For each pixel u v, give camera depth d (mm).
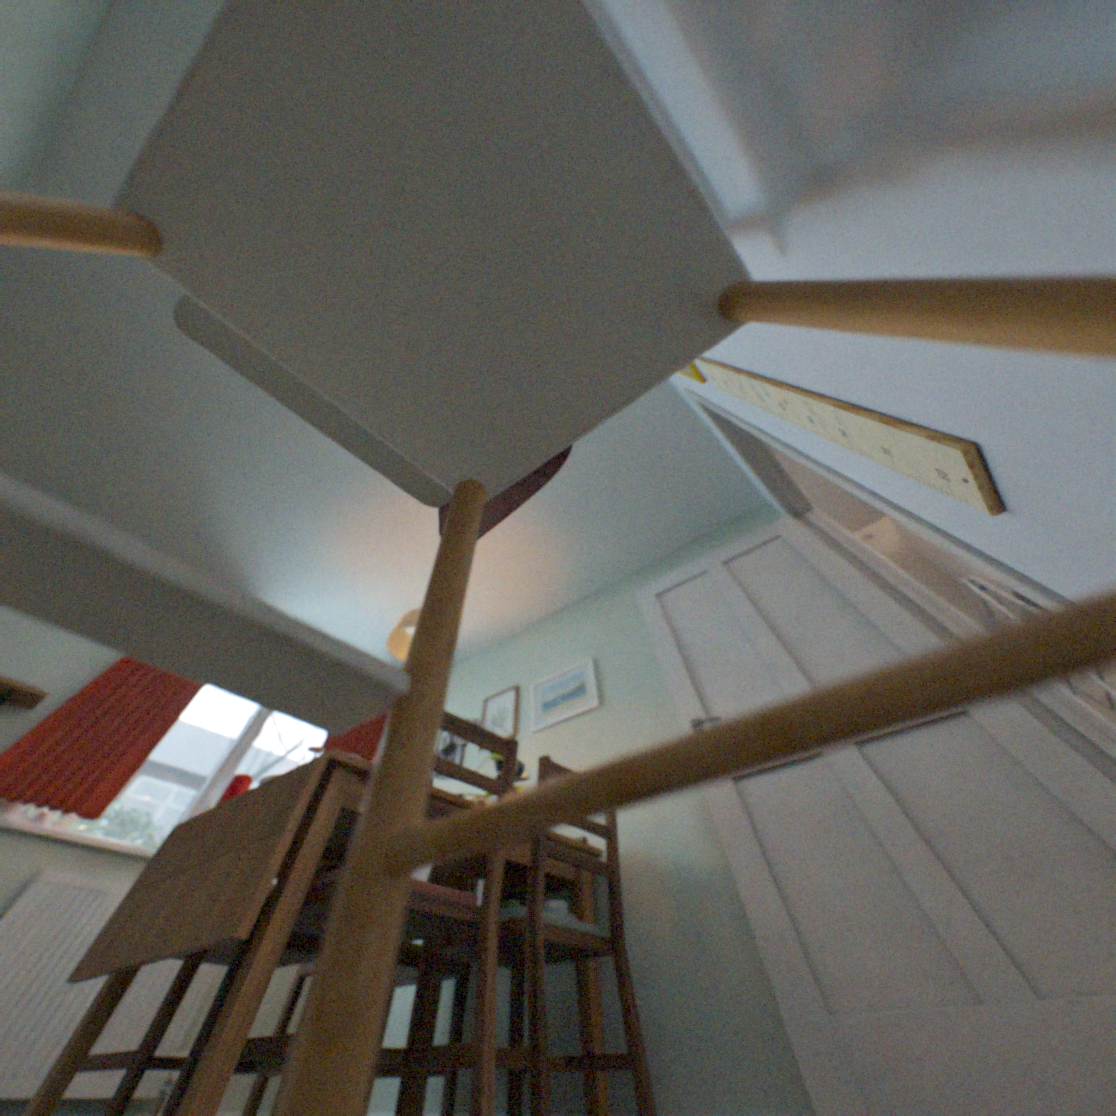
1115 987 794
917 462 548
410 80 271
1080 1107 732
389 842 210
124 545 206
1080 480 359
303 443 2345
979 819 1046
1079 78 184
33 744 1995
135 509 2603
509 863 1702
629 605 2686
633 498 2568
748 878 1229
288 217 313
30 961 1620
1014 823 1008
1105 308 151
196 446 2354
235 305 347
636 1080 1073
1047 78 192
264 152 291
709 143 431
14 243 258
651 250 326
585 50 263
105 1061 1029
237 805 1253
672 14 345
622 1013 1181
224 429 2295
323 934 1136
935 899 991
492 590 3027
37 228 258
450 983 1693
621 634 2539
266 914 925
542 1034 968
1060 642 110
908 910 1012
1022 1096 768
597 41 261
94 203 1716
